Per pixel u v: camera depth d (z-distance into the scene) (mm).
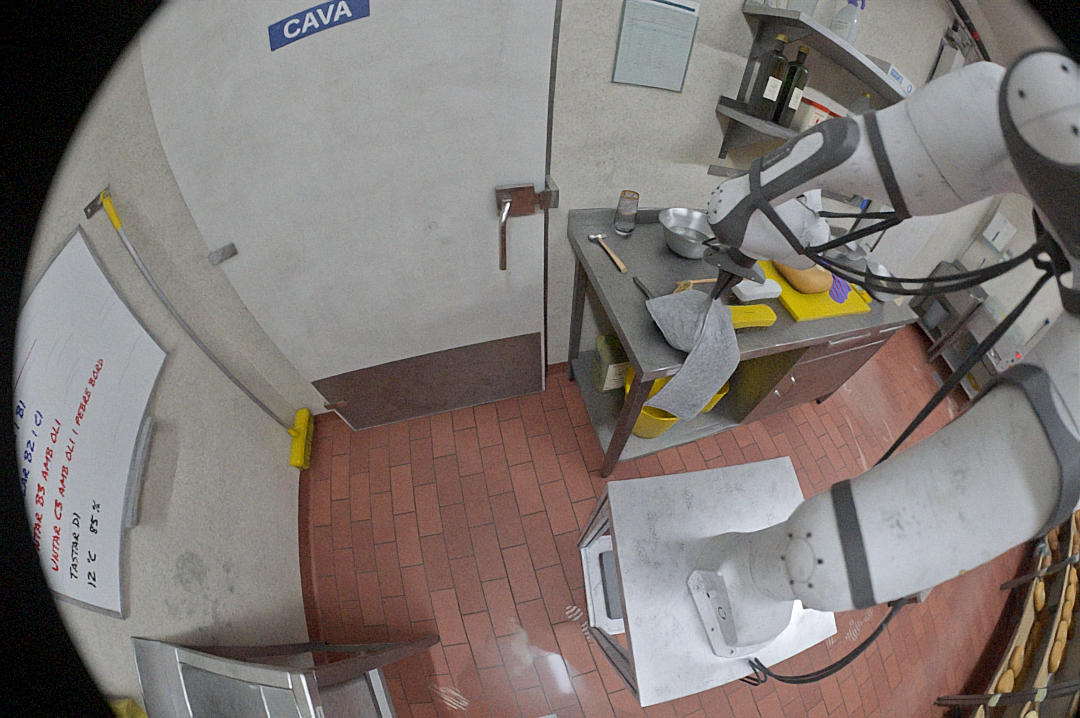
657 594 456
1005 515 85
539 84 562
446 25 371
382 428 1462
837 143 188
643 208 1053
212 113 225
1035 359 79
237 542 632
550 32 454
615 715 892
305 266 698
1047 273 72
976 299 1765
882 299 1082
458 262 921
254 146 367
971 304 1837
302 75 310
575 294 1242
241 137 327
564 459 1504
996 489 94
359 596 1012
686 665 391
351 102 428
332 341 953
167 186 278
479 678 925
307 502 1159
